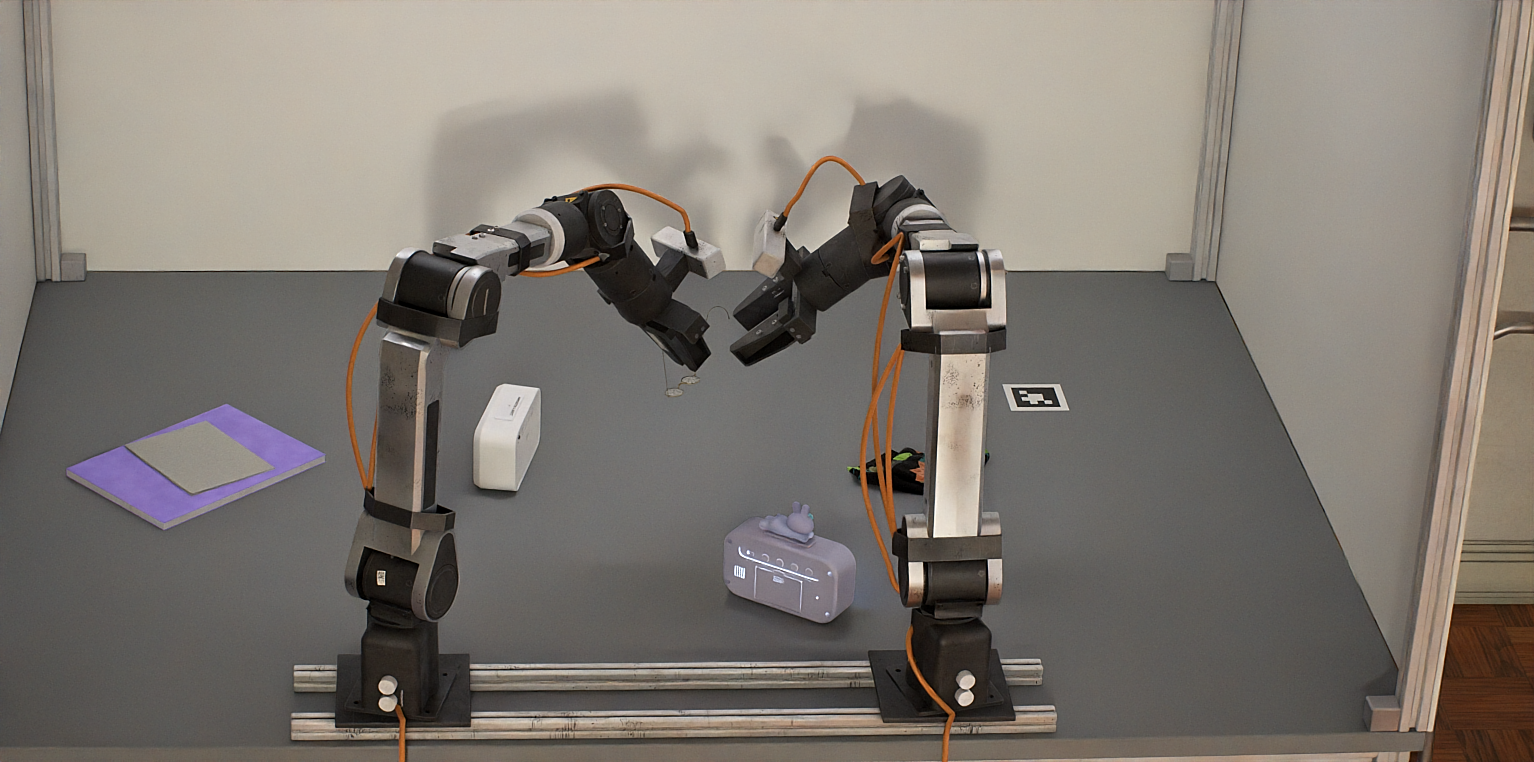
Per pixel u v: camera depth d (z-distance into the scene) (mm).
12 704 3339
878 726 3352
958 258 3275
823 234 4292
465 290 3181
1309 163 3855
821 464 3852
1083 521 3756
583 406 3958
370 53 4135
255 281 4226
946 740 3296
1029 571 3653
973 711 3349
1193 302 4273
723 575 3580
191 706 3351
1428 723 3386
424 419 3203
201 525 3675
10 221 3938
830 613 3523
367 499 3275
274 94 4149
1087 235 4321
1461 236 3173
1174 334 4188
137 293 4184
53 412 3895
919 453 3878
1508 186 3124
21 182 4043
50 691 3363
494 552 3648
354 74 4146
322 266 4257
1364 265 3626
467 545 3659
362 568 3286
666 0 4135
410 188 4220
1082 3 4178
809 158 4244
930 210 3434
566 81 4172
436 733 3312
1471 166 3139
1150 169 4286
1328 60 3765
